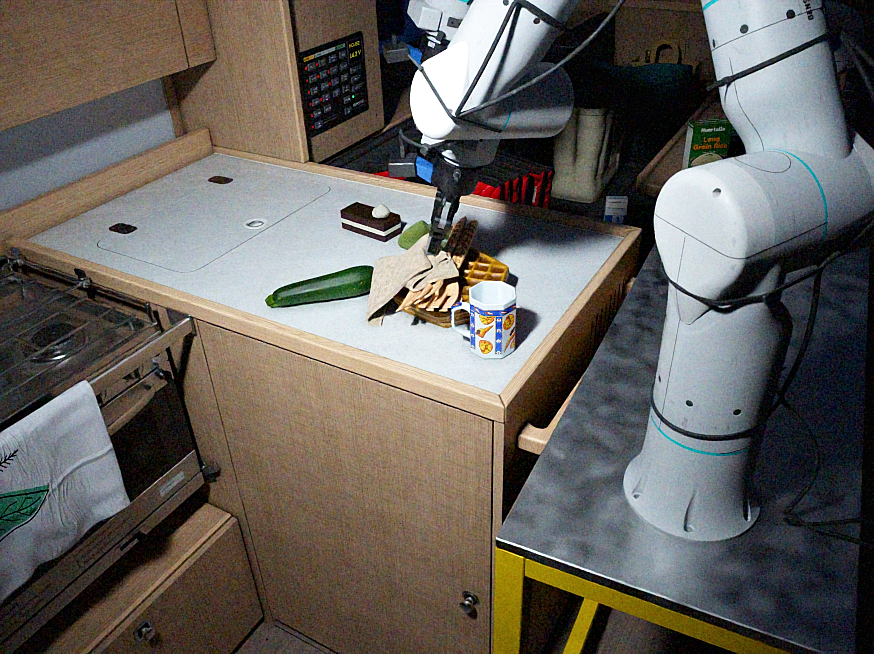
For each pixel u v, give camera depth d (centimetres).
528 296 131.1
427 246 123.2
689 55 336.6
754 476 92.6
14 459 106.5
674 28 334.1
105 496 120.8
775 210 63.9
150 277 141.1
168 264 145.2
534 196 195.9
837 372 109.5
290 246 150.0
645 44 343.9
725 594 78.5
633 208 263.5
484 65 83.3
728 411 75.7
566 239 148.8
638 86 289.5
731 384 73.8
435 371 113.7
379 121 210.4
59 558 127.8
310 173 182.3
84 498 118.4
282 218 161.2
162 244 152.6
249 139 187.7
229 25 172.6
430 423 113.3
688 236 68.2
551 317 125.2
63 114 167.6
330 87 187.3
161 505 146.6
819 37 66.3
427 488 121.8
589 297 126.6
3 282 149.8
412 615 144.6
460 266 126.6
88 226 161.0
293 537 153.1
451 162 112.1
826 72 66.8
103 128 177.5
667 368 78.3
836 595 77.9
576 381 134.0
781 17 65.8
